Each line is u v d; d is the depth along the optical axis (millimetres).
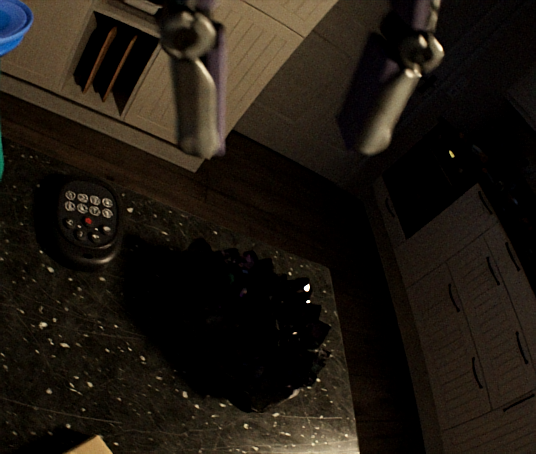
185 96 85
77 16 1091
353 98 103
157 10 1254
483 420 1369
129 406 207
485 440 1304
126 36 1714
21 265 212
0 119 1233
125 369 221
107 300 244
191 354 261
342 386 330
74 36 1153
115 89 1564
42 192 254
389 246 2456
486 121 2312
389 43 87
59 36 1135
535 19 1641
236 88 1444
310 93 2146
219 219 1758
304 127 2328
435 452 1558
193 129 94
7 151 248
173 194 1667
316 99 2185
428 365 1786
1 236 211
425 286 2009
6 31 137
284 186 2278
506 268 1593
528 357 1312
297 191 2336
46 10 1032
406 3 71
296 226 2105
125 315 246
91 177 279
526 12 1616
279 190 2218
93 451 159
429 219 2147
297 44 1313
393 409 1679
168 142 1694
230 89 1445
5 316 184
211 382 256
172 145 1710
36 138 1325
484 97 2156
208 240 341
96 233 250
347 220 2512
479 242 1788
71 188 258
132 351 233
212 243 342
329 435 284
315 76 2059
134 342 238
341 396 321
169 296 273
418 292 2036
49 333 200
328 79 2081
